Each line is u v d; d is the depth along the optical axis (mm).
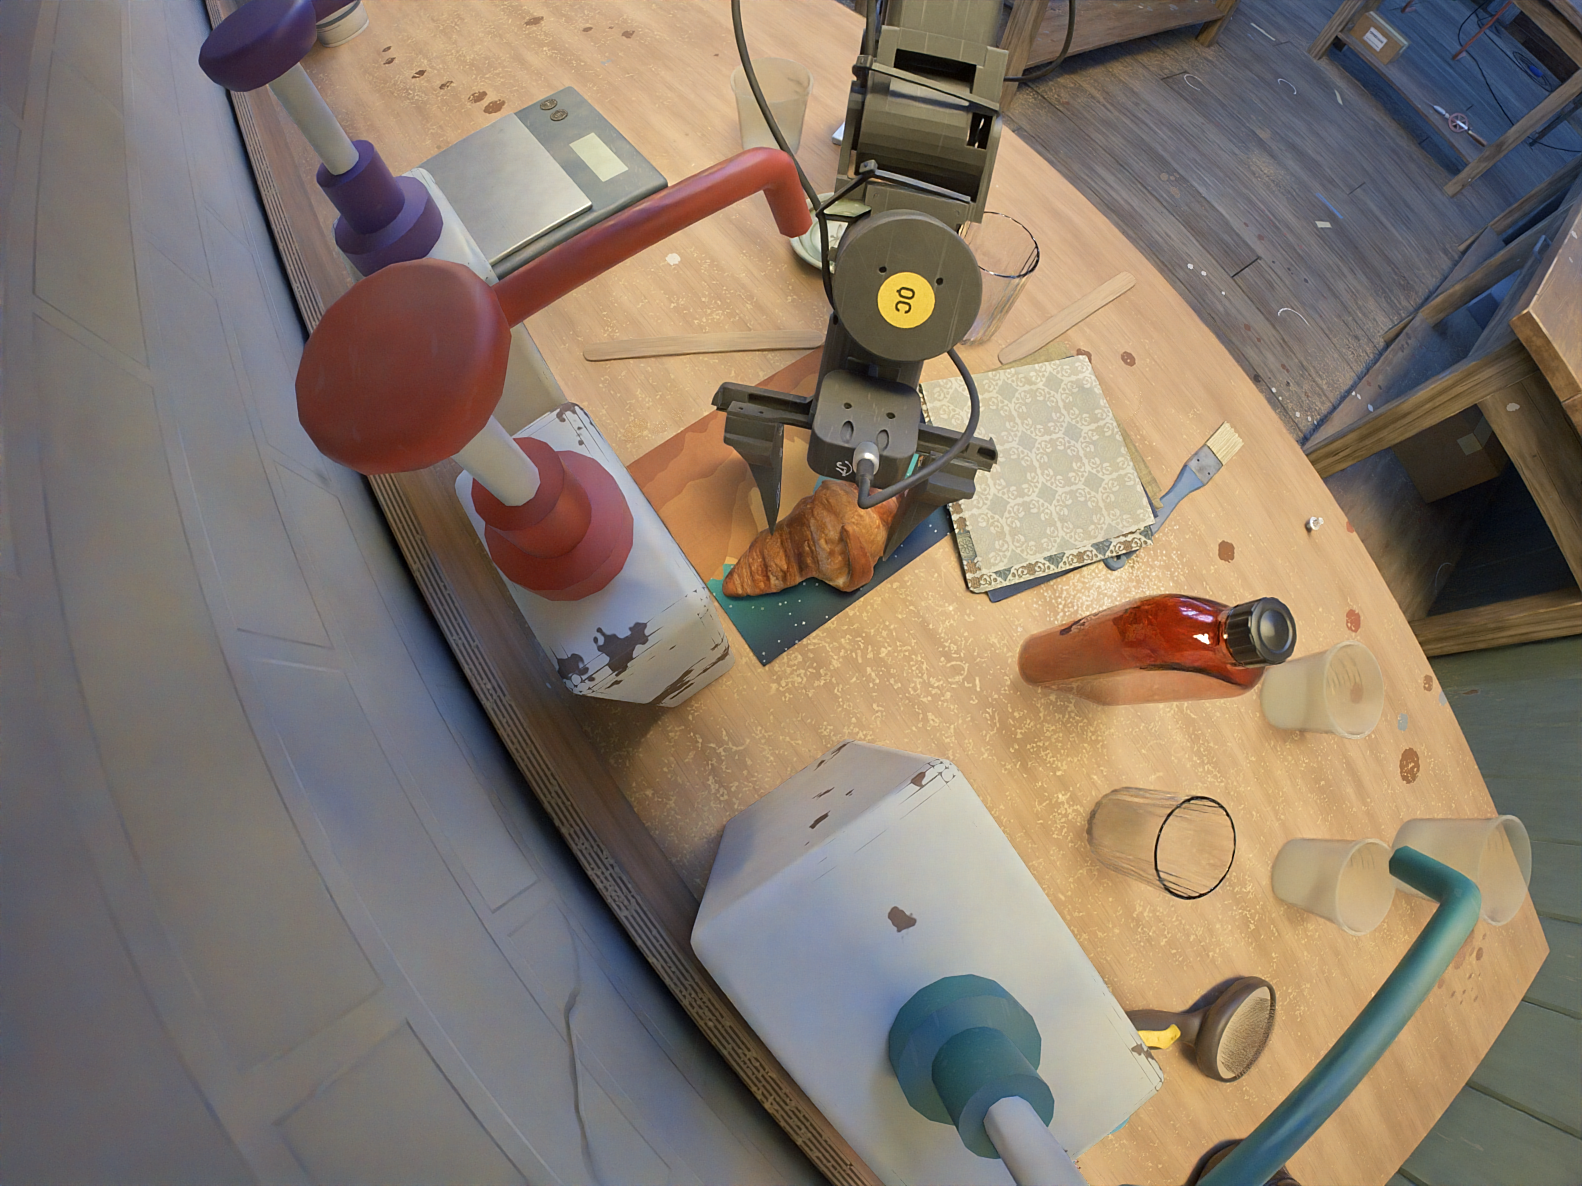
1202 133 1694
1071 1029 178
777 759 431
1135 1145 361
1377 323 1540
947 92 223
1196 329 506
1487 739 753
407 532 361
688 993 308
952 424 459
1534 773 613
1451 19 2191
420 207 226
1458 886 84
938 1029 163
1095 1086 173
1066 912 406
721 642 303
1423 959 79
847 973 185
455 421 97
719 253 516
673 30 592
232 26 127
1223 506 469
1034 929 187
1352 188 1683
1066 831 418
